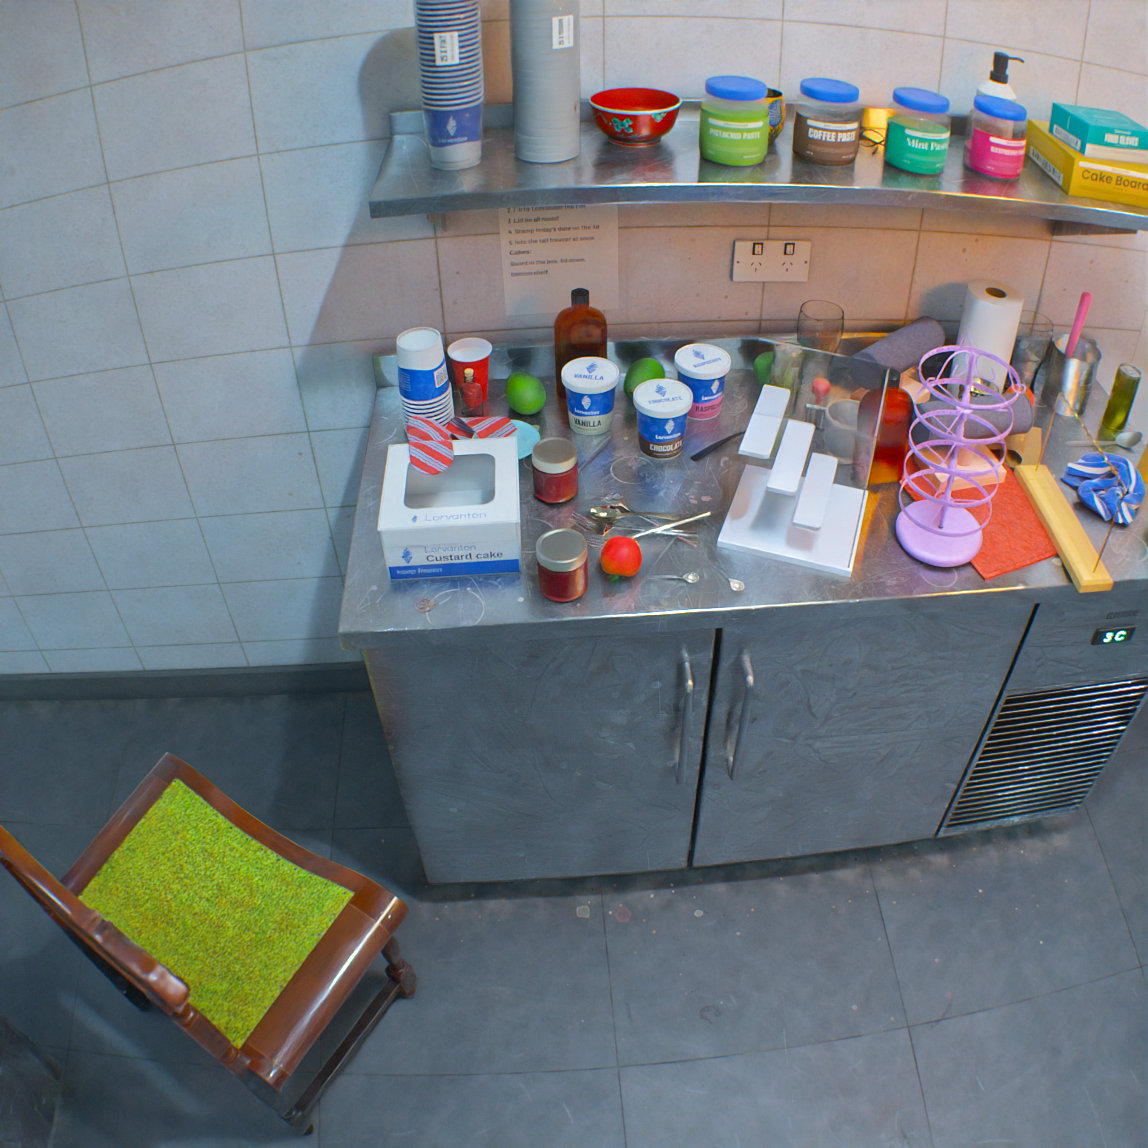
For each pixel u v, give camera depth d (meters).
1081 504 1.614
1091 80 1.514
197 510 2.052
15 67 1.321
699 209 1.695
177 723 2.386
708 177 1.362
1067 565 1.483
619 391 1.840
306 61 1.430
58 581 2.149
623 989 1.907
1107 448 1.738
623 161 1.407
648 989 1.906
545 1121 1.692
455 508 1.439
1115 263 1.799
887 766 1.796
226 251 1.654
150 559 2.132
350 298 1.754
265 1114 1.663
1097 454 1.674
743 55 1.496
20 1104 1.372
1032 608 1.531
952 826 2.014
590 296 1.801
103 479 1.965
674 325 1.858
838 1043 1.800
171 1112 1.637
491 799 1.750
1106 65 1.490
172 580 2.182
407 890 2.070
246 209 1.603
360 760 2.322
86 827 2.137
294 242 1.662
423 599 1.448
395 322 1.799
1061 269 1.809
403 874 2.099
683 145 1.465
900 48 1.488
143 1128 1.601
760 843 1.940
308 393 1.885
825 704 1.644
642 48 1.479
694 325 1.861
